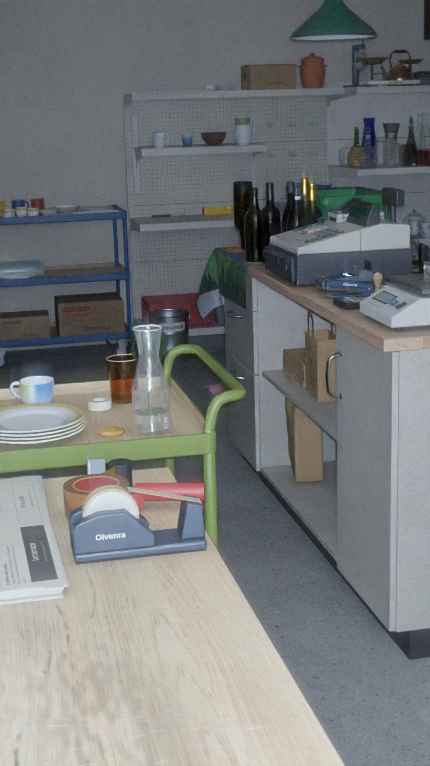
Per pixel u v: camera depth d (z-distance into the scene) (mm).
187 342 6826
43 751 1181
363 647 3214
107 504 1679
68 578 1618
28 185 7103
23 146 7042
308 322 3961
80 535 1654
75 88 7030
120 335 6889
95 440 2214
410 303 2952
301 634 3305
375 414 3073
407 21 7386
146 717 1242
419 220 7328
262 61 7242
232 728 1215
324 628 3338
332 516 3932
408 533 3040
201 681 1317
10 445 2198
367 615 3413
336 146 7420
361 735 2766
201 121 7193
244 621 1467
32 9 6869
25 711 1261
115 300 6893
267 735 1199
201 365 6745
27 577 1585
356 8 7294
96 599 1546
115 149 7169
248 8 7147
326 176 7452
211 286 4784
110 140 7149
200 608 1509
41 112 7019
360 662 3128
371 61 6816
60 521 1842
